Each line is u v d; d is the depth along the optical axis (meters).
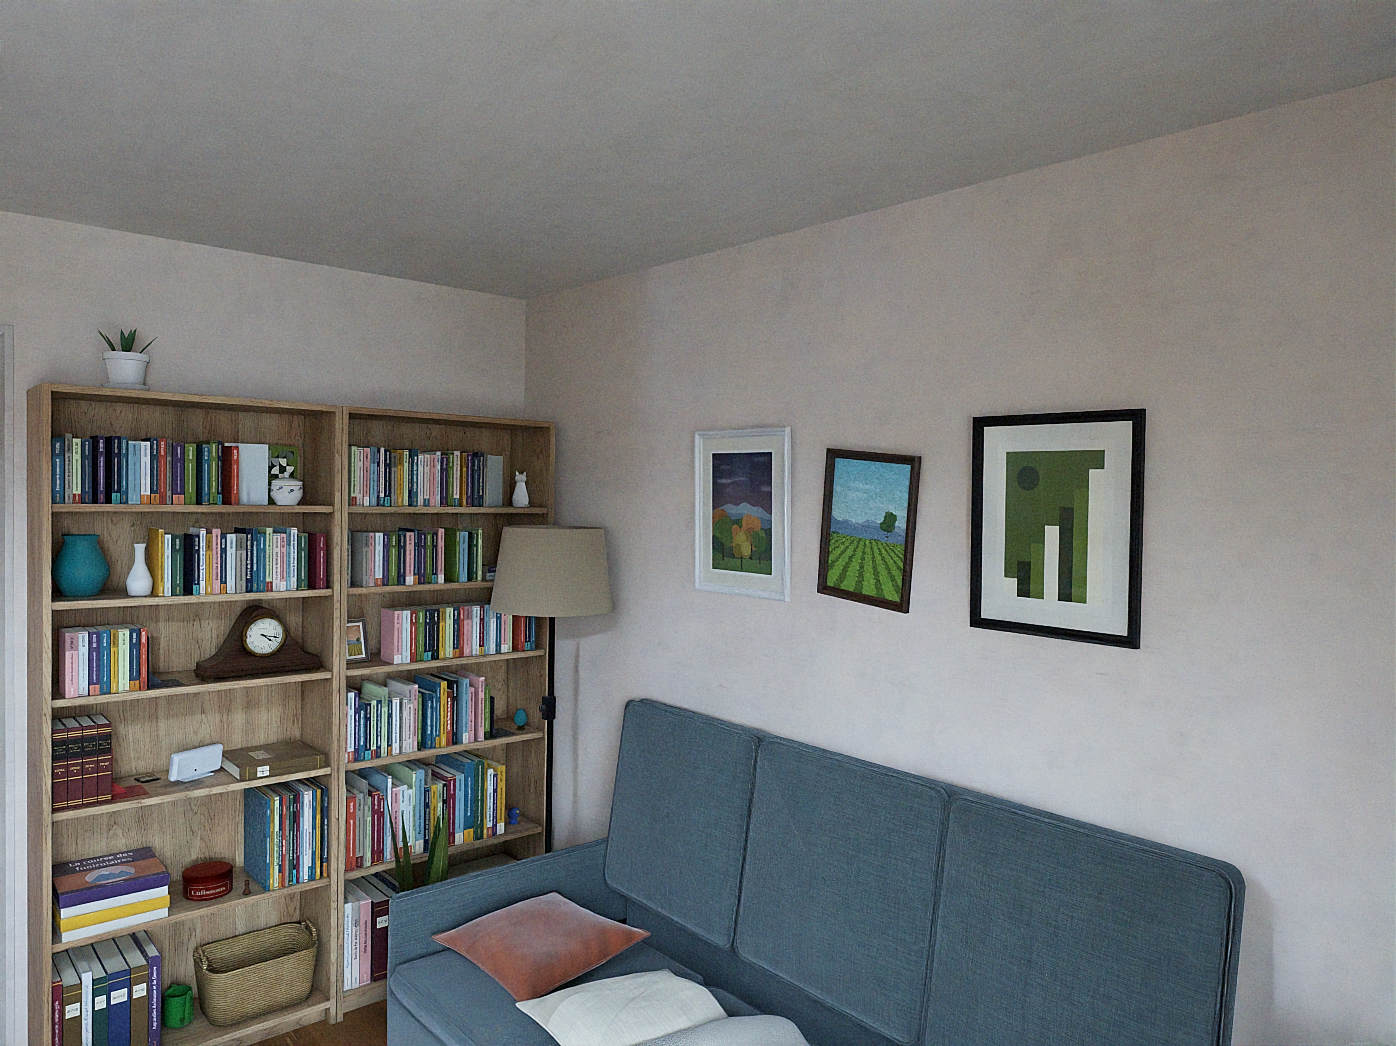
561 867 3.075
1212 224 1.922
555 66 1.728
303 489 3.296
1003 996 2.073
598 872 3.170
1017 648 2.247
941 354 2.398
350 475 3.149
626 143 2.103
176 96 1.901
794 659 2.777
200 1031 2.950
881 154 2.135
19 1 1.536
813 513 2.719
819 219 2.648
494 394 3.787
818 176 2.292
